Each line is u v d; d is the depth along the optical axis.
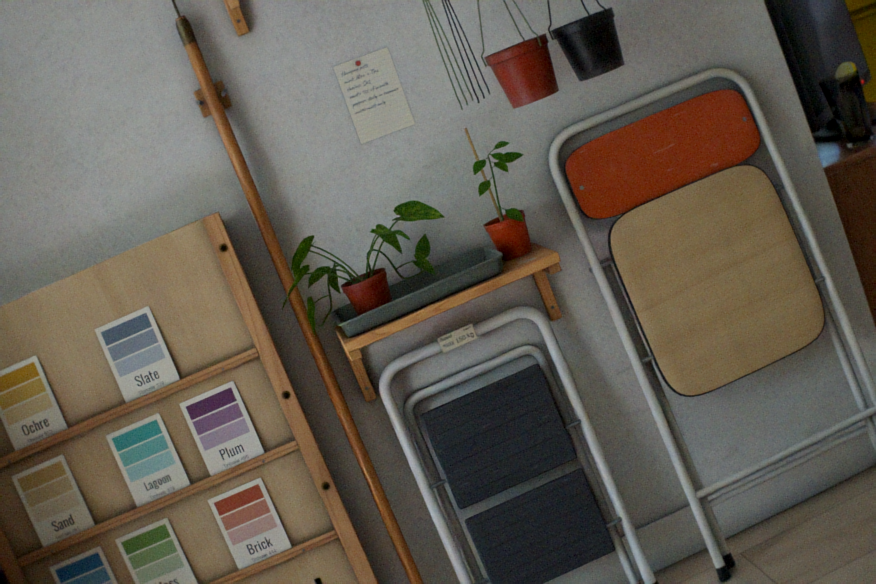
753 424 2.691
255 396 2.439
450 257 2.552
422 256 2.451
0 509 2.391
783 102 2.617
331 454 2.564
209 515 2.453
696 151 2.563
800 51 2.785
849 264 2.682
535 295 2.587
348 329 2.349
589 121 2.543
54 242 2.434
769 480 2.699
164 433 2.418
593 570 2.663
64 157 2.418
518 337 2.592
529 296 2.585
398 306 2.356
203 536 2.456
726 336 2.541
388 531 2.531
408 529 2.606
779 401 2.694
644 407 2.650
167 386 2.397
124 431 2.408
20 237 2.423
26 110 2.396
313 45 2.464
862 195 2.716
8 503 2.392
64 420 2.382
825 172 2.693
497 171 2.546
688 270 2.541
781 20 2.735
